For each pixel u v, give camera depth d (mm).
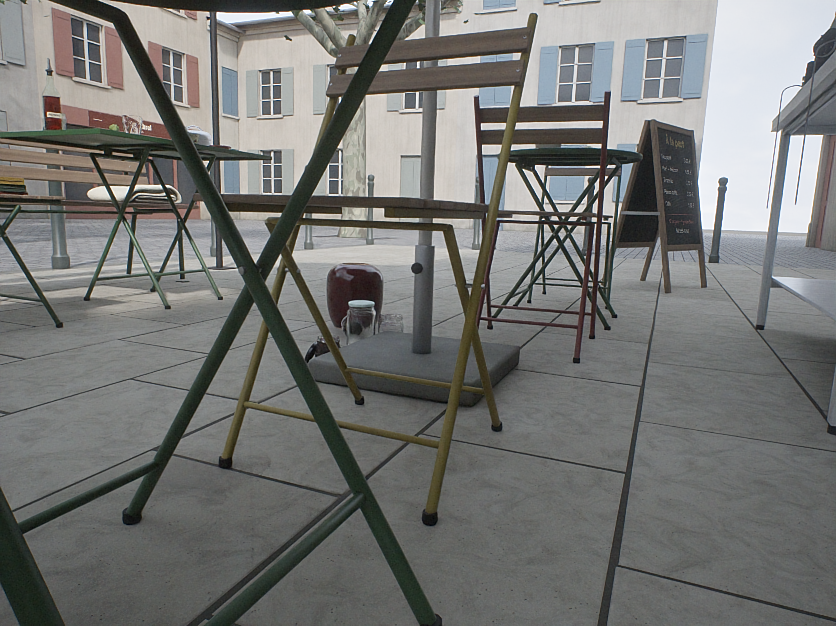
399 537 812
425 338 1612
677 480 1018
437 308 2787
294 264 1079
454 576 729
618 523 872
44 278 3433
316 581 710
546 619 657
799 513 914
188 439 1133
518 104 1021
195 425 1205
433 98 1513
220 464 1005
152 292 3019
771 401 1490
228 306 2660
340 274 2156
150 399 1356
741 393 1551
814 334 2428
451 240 881
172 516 848
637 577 737
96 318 2284
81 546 767
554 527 852
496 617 658
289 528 826
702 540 829
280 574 490
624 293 3584
